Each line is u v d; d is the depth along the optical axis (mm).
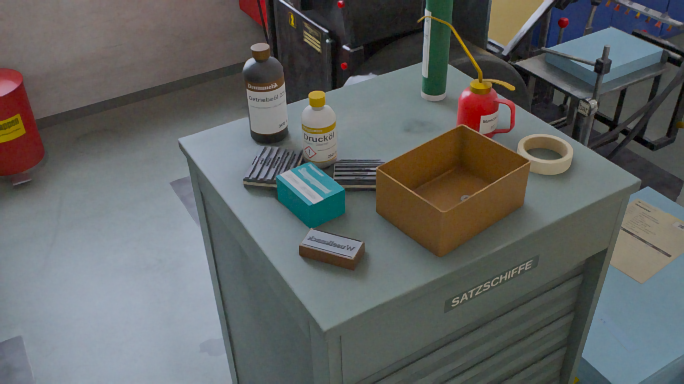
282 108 1240
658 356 1628
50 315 2367
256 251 1096
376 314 944
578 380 1676
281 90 1219
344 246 1001
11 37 3082
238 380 1684
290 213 1104
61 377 2152
